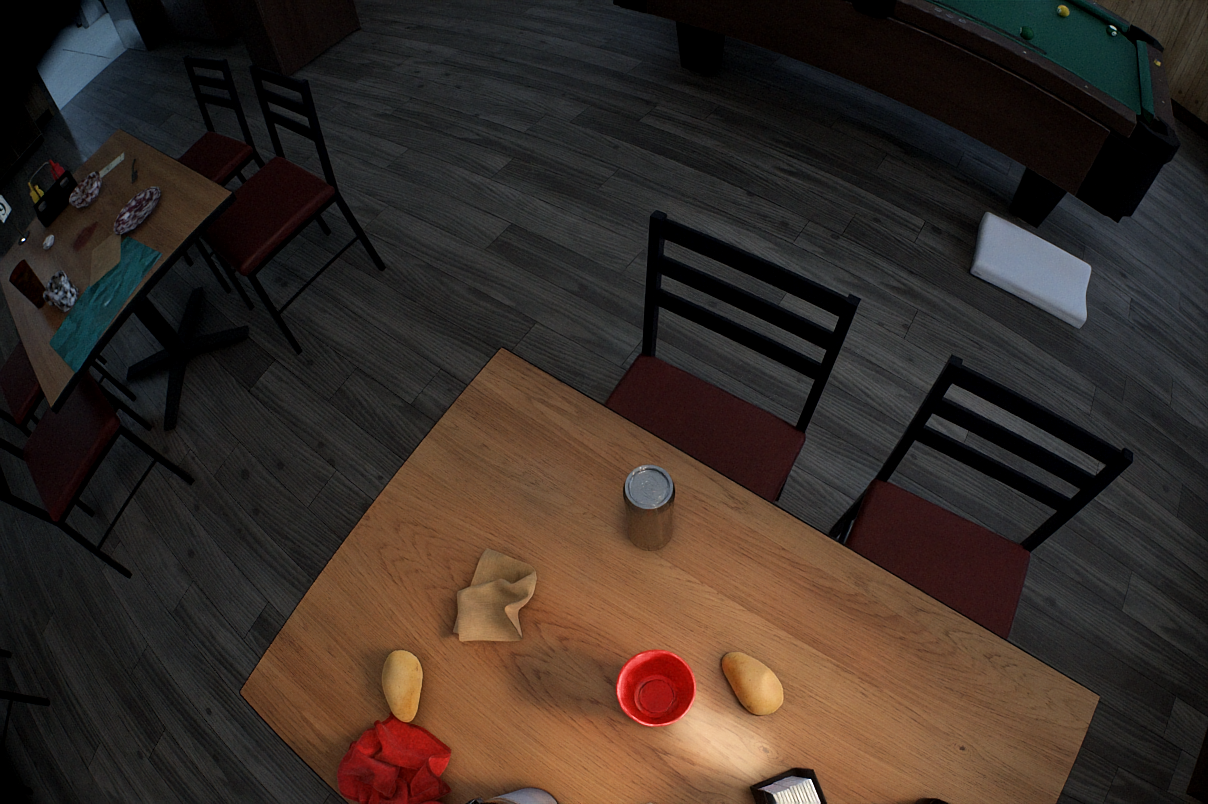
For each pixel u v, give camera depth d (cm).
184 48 339.1
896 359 201.4
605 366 199.1
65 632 154.1
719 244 110.8
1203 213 252.3
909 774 82.0
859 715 86.2
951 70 176.4
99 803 129.1
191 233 130.3
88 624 156.6
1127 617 162.8
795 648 90.8
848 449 187.6
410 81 274.0
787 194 233.1
